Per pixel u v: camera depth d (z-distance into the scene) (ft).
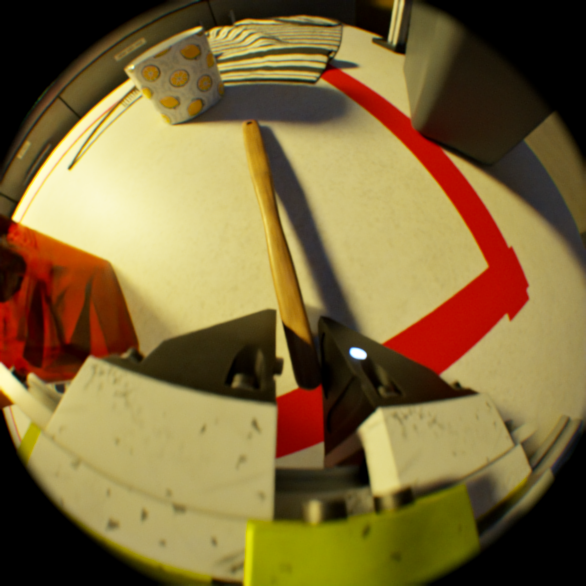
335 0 0.697
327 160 0.404
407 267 0.353
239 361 0.172
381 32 1.624
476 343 0.315
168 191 0.433
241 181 0.413
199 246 0.396
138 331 0.381
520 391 0.277
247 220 0.395
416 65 0.280
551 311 0.291
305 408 0.330
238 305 0.369
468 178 0.372
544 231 0.325
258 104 0.465
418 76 0.287
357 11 1.423
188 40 0.224
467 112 0.248
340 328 0.288
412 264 0.353
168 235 0.410
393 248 0.361
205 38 0.258
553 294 0.296
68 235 0.477
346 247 0.369
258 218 0.393
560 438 0.167
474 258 0.342
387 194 0.380
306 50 0.444
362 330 0.344
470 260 0.342
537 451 0.211
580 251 0.287
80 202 0.498
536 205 0.340
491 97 0.172
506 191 0.357
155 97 0.352
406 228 0.365
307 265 0.370
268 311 0.307
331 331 0.271
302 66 0.483
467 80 0.171
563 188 1.405
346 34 0.591
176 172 0.442
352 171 0.395
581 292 0.270
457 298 0.334
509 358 0.297
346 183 0.391
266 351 0.188
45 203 0.589
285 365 0.346
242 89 0.494
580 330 0.252
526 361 0.287
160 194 0.435
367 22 1.576
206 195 0.416
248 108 0.465
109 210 0.456
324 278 0.364
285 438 0.323
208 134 0.458
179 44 0.220
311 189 0.394
